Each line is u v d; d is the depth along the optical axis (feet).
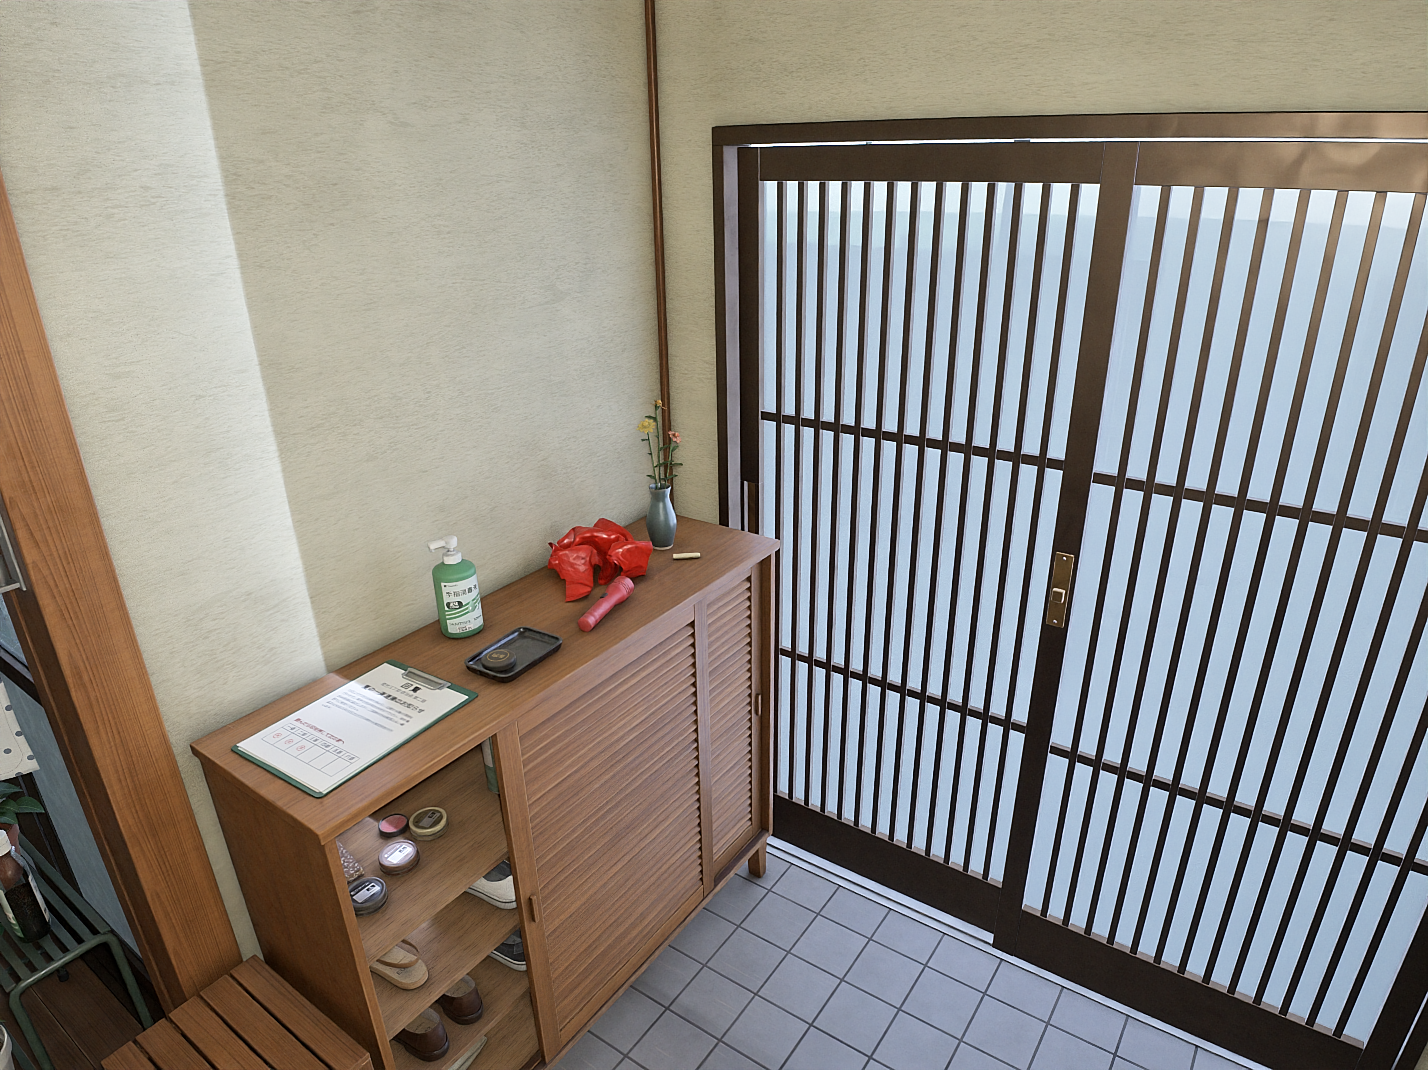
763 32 6.227
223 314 4.628
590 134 6.477
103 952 7.119
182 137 4.267
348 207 5.071
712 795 7.654
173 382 4.495
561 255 6.509
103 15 3.871
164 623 4.718
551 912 6.021
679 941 8.020
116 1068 4.701
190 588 4.796
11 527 4.000
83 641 4.347
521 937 6.469
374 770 4.667
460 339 5.933
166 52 4.119
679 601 6.388
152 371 4.400
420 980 5.436
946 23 5.520
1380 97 4.423
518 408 6.493
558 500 7.050
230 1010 5.058
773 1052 6.978
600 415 7.238
